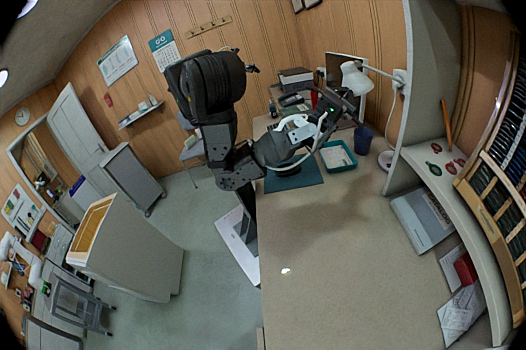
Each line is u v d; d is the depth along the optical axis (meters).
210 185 1.949
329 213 0.490
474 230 0.134
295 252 0.432
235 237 0.828
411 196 0.408
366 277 0.325
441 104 0.236
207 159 0.348
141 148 2.056
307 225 0.483
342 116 0.360
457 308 0.137
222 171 0.372
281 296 0.354
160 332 0.804
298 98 1.151
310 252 0.421
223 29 1.238
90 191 2.201
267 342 0.272
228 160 0.369
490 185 0.112
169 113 1.792
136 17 0.894
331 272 0.365
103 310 0.897
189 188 2.017
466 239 0.141
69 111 1.073
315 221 0.485
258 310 0.900
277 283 0.381
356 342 0.219
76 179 2.184
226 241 0.822
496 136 0.093
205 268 1.206
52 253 0.688
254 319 0.857
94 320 0.630
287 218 0.518
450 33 0.114
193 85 0.214
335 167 0.582
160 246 1.093
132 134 1.882
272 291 0.368
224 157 0.347
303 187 0.592
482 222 0.117
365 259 0.359
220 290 1.050
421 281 0.253
